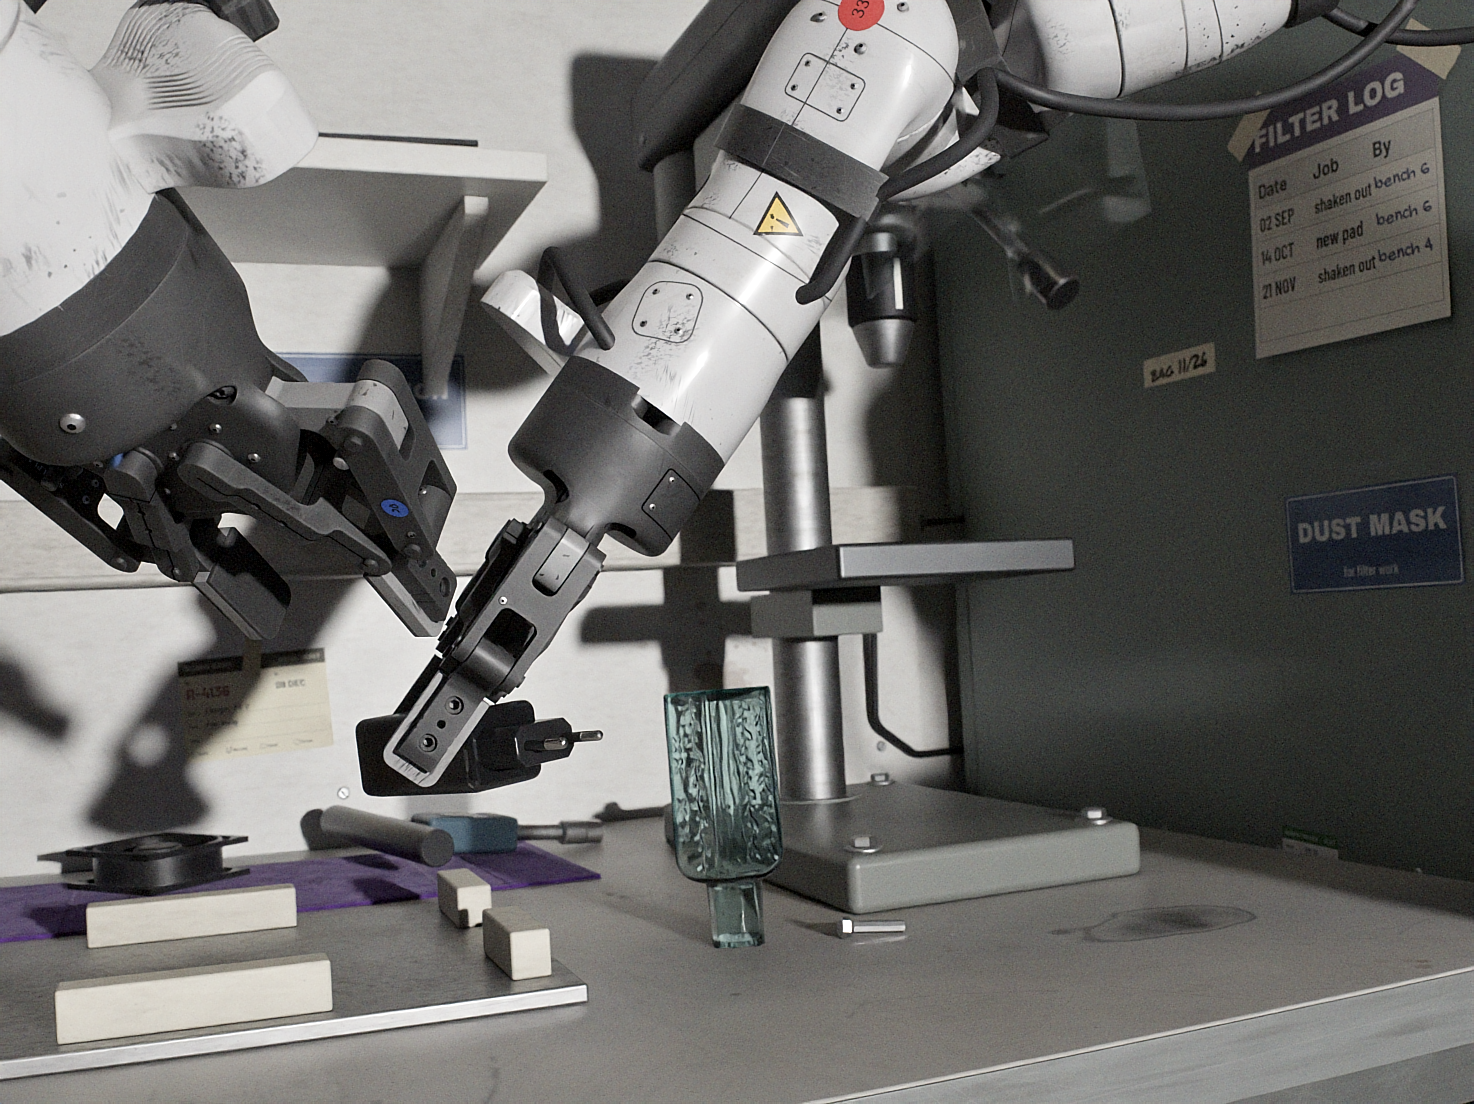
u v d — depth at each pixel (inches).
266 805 40.60
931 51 21.12
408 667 42.35
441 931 27.01
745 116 21.64
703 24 36.72
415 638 42.49
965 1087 17.88
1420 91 29.46
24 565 37.21
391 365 14.90
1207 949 23.57
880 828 31.67
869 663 47.95
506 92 44.64
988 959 23.85
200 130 12.45
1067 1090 18.42
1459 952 22.18
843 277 22.42
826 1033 20.06
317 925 28.11
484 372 43.80
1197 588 36.83
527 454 20.96
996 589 45.98
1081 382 41.30
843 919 26.05
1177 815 37.81
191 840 37.00
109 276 12.84
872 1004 21.46
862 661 47.86
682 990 22.91
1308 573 33.09
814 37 21.33
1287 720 33.89
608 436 20.65
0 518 37.07
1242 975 21.77
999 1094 18.05
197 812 39.90
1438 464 29.48
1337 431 32.12
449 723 19.66
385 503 15.36
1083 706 41.70
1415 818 30.30
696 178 39.24
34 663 38.60
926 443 49.86
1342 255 31.69
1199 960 22.88
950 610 49.76
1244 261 34.76
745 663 46.31
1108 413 40.15
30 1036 20.48
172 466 15.59
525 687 43.61
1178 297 37.14
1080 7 21.31
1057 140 41.96
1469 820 28.96
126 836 39.17
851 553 29.45
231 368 14.25
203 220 37.05
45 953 26.37
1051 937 25.19
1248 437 34.87
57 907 32.52
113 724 39.25
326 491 15.99
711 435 21.25
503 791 43.14
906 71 20.99
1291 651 33.70
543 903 31.06
